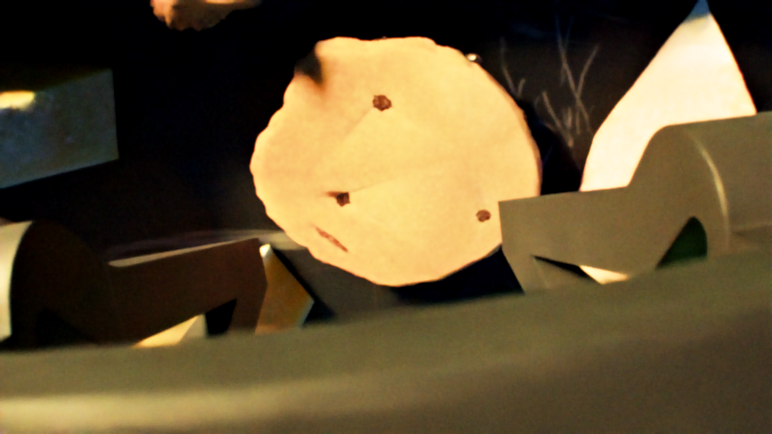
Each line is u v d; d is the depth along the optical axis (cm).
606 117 24.5
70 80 20.8
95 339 6.3
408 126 22.5
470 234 24.7
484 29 22.5
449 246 25.0
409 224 24.5
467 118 22.3
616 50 22.9
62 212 26.6
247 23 22.3
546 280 10.2
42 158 21.1
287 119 22.4
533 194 23.8
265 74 23.4
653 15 22.1
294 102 22.0
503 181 23.5
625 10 22.0
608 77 23.5
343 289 29.1
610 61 23.2
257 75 23.4
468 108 22.1
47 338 6.2
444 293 29.3
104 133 22.9
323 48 21.2
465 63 21.3
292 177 23.5
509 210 11.7
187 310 8.8
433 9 22.1
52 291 5.7
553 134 24.9
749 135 5.2
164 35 22.4
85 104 21.6
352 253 25.2
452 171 23.3
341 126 22.5
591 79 23.6
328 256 25.3
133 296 7.3
